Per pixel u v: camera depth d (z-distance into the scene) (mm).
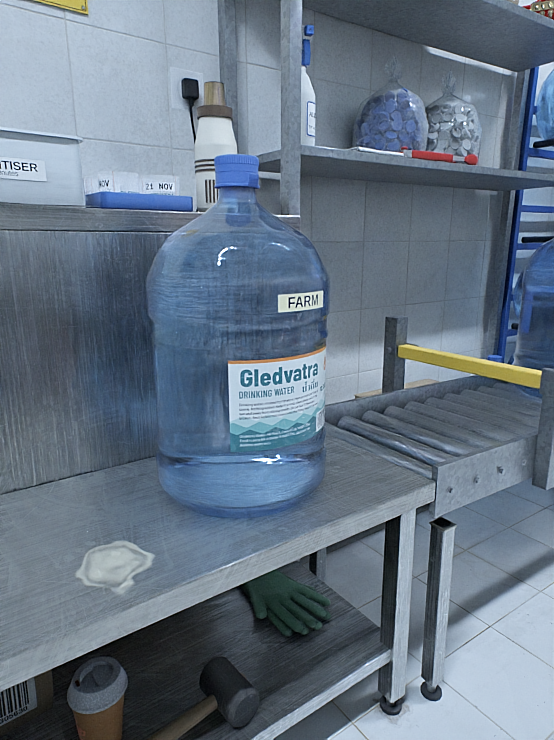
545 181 1605
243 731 772
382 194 1603
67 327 824
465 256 1897
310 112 1129
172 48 1159
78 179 852
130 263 861
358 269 1607
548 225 2167
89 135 1096
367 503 780
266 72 1299
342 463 920
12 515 752
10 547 674
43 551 665
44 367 816
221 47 1187
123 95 1119
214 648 924
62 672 879
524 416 1217
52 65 1035
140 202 904
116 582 603
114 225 834
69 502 787
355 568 1367
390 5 1291
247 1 1237
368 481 851
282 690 840
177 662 895
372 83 1496
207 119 945
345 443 1011
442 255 1823
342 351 1637
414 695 994
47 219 778
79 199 858
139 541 684
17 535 701
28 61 1011
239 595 1059
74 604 568
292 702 819
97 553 659
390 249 1670
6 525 726
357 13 1333
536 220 2110
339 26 1396
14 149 792
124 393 899
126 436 917
